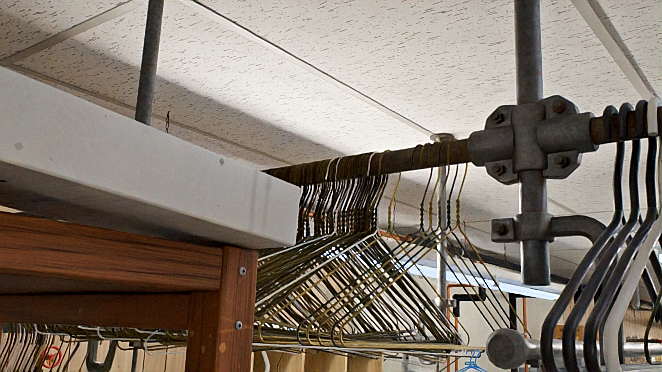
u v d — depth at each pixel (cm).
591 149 60.1
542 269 60.1
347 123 186.7
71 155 32.9
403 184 259.1
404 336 87.6
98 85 165.5
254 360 270.5
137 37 136.9
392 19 124.3
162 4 111.5
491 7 118.4
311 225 220.5
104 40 139.0
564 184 248.9
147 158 36.7
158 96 171.3
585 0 114.4
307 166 79.8
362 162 74.1
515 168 63.1
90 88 167.8
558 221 60.4
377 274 80.3
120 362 228.3
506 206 293.8
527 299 550.1
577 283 44.4
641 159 211.5
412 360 327.0
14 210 203.7
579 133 59.6
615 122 58.4
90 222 43.5
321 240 79.7
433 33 129.4
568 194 265.5
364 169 75.1
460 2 117.1
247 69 151.1
